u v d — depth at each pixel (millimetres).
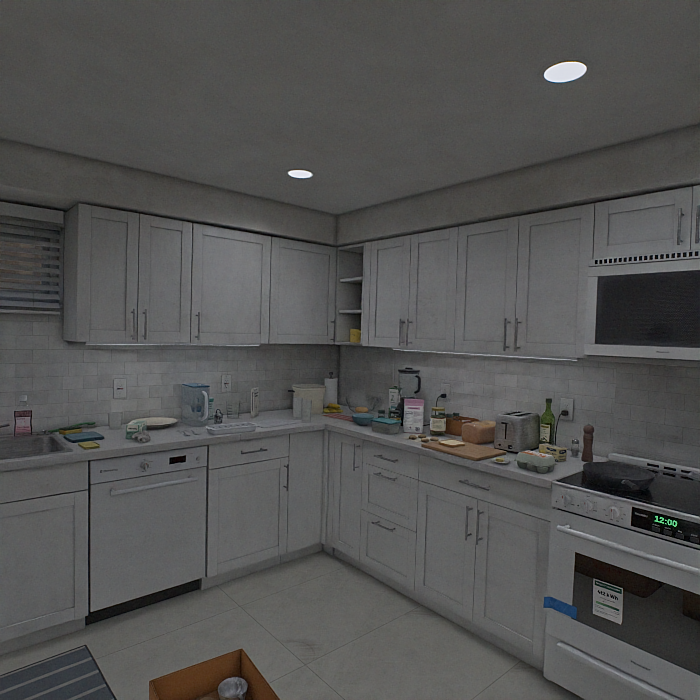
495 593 2302
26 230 2724
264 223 3144
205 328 2973
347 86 1677
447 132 2035
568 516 1989
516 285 2514
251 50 1473
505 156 2283
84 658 2180
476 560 2374
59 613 2264
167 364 3144
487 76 1582
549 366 2713
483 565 2344
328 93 1731
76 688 1991
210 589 2824
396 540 2788
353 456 2991
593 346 2156
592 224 2221
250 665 1437
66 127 2077
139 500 2490
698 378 2182
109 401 2924
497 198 2539
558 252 2351
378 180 2704
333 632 2451
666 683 1714
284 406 3748
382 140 2141
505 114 1850
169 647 2288
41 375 2685
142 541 2508
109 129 2091
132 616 2525
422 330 2996
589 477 2021
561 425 2662
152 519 2537
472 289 2723
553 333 2371
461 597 2449
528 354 2462
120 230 2629
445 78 1604
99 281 2572
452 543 2492
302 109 1862
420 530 2643
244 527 2903
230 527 2842
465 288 2753
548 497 2099
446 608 2510
